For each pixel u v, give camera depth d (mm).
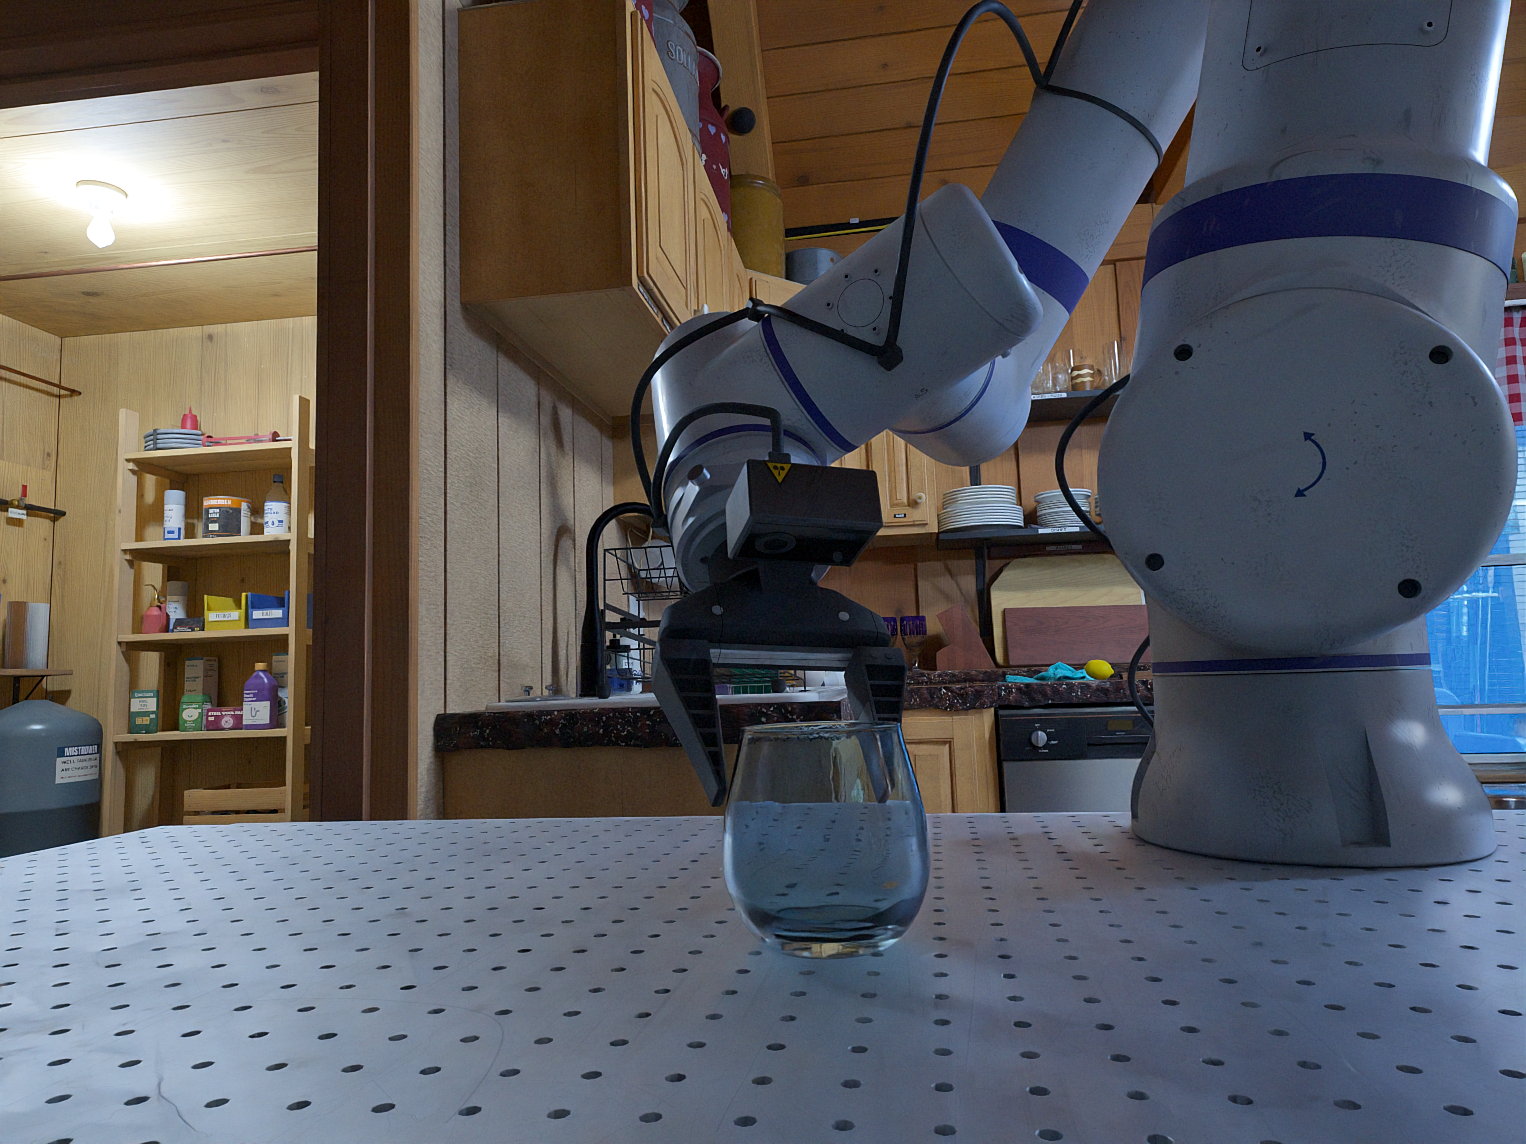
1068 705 2748
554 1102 266
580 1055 298
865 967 376
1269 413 412
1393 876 505
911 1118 248
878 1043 299
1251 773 559
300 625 3270
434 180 1579
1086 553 3163
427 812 1450
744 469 456
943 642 3201
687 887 533
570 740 1452
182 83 1699
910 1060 285
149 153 2556
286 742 3224
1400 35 427
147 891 583
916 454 2951
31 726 3230
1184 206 468
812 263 3103
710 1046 301
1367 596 391
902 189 3410
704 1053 296
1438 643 5597
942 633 3204
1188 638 604
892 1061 285
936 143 3313
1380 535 391
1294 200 424
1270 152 443
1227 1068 273
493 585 1720
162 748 3509
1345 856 526
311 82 2280
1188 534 422
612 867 599
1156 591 429
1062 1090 262
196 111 2380
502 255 1642
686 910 480
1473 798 546
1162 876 521
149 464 3493
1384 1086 260
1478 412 380
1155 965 368
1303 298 411
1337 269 413
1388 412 393
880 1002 336
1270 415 412
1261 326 416
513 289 1633
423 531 1480
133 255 3134
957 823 724
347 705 1401
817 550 474
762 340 575
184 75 1659
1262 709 567
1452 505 381
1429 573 383
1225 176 448
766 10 3130
